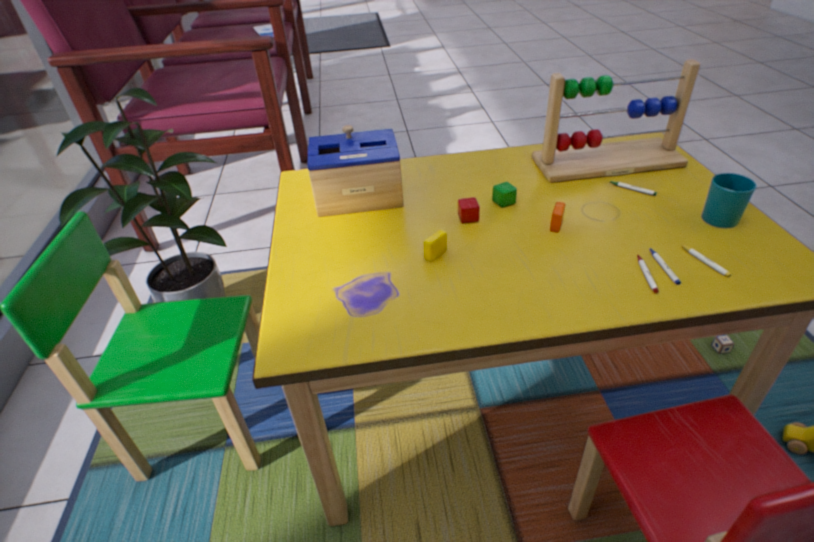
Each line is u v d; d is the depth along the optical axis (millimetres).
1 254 1839
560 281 814
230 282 1648
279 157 1653
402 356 710
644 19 3870
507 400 1243
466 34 3793
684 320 744
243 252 1782
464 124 2537
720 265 826
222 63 1928
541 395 1250
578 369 1307
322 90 3010
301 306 797
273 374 695
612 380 1275
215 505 1075
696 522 729
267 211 1986
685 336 810
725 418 857
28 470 1165
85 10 1529
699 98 2646
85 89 1461
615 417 1193
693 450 814
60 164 2392
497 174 1094
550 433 1168
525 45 3510
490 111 2649
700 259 835
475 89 2905
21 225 1987
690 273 814
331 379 753
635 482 778
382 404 1251
